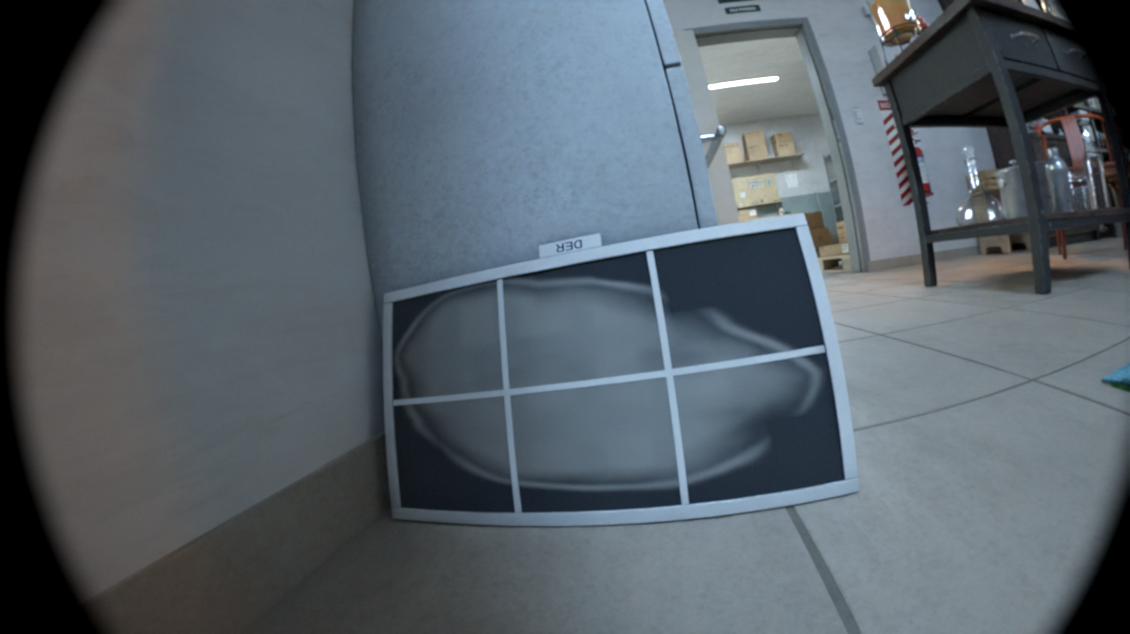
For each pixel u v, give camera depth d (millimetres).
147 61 134
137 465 134
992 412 260
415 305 367
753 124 5687
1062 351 295
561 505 294
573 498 293
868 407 374
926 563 147
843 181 2355
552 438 306
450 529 304
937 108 946
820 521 223
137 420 142
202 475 180
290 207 293
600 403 302
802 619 149
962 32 602
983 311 613
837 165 2399
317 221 326
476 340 341
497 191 356
